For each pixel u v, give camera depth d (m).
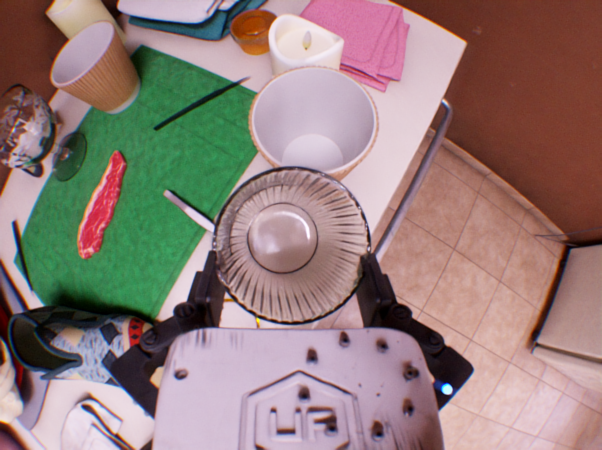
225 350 0.100
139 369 0.107
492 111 0.868
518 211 1.204
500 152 1.024
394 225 0.406
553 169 0.862
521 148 0.914
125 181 0.334
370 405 0.084
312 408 0.083
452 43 0.363
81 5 0.249
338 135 0.316
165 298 0.311
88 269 0.318
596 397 0.997
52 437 0.278
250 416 0.079
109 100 0.309
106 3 0.354
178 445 0.068
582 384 0.872
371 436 0.074
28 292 0.318
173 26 0.356
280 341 0.105
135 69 0.330
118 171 0.326
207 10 0.315
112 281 0.315
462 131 1.081
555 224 1.119
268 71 0.357
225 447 0.069
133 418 0.291
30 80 0.310
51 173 0.340
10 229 0.334
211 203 0.327
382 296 0.143
